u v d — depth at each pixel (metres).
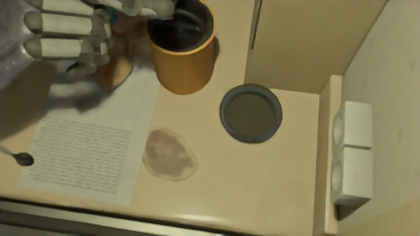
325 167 0.713
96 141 0.815
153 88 0.857
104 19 0.616
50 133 0.823
